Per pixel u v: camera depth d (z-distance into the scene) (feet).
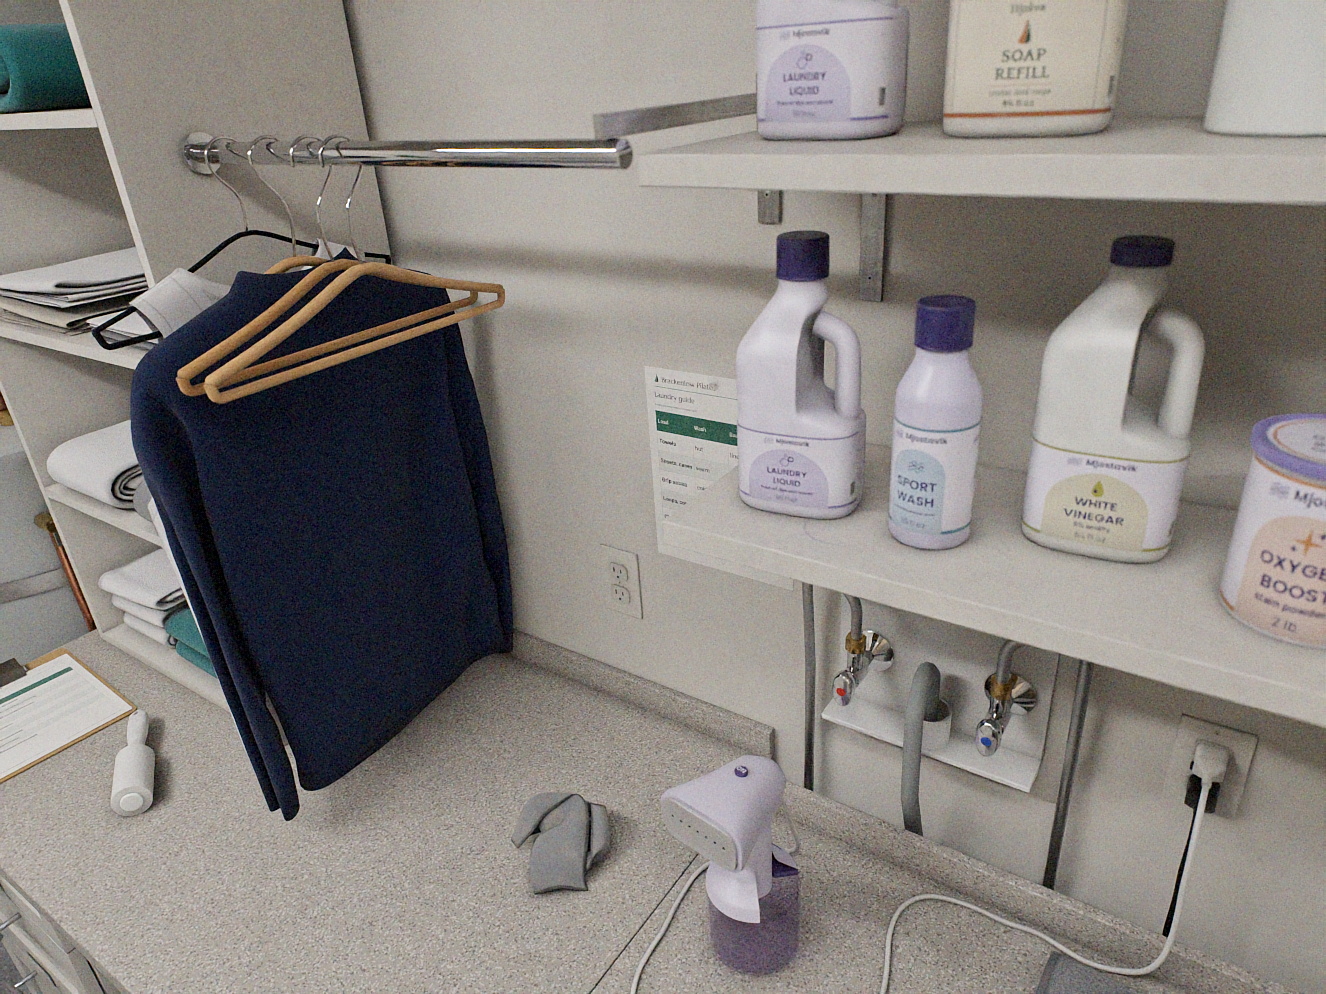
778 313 2.637
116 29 3.202
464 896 3.684
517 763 4.369
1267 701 2.040
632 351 3.840
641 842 3.882
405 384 3.976
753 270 3.356
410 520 4.185
